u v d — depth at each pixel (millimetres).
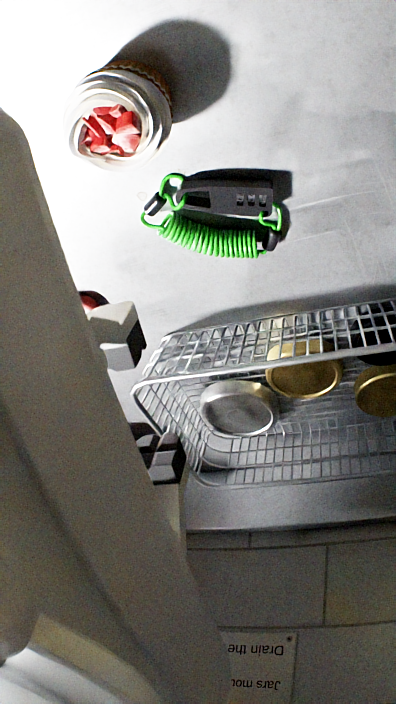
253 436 576
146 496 124
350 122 278
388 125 273
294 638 508
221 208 330
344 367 460
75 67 268
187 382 515
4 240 81
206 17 237
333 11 222
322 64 250
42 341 90
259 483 548
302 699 461
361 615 497
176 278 405
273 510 600
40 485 85
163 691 117
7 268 82
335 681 460
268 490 619
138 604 109
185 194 327
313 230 350
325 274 381
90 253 394
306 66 253
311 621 516
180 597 134
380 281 377
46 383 90
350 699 440
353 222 338
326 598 526
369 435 555
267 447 600
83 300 426
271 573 571
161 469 171
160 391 534
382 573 517
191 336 442
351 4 216
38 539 83
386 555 527
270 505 606
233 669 510
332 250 361
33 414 84
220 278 399
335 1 216
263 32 240
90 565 95
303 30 235
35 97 286
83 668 69
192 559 620
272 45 246
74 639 72
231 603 566
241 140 301
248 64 258
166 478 173
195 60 260
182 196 332
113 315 154
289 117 283
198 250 353
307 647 498
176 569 134
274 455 557
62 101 288
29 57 262
